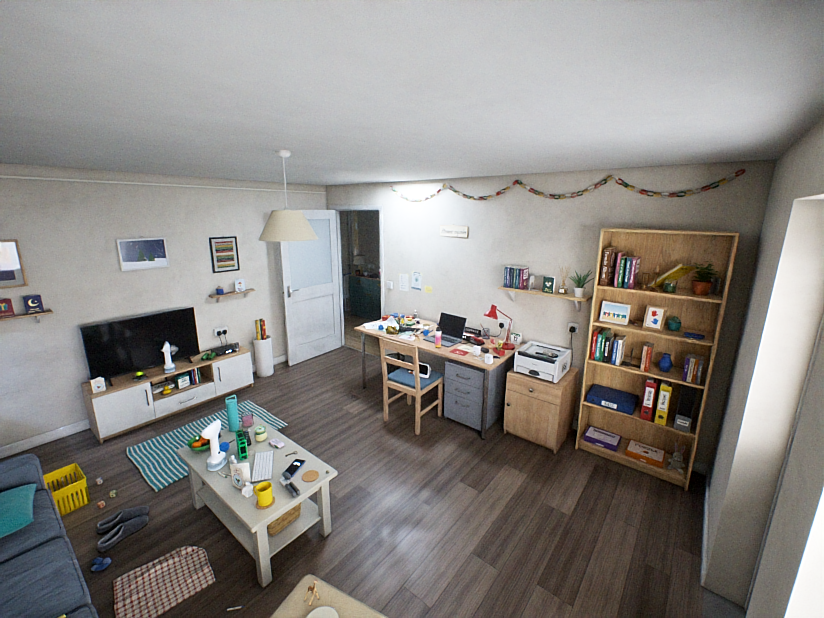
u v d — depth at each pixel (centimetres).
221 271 421.2
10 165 286.6
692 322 278.1
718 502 209.1
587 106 121.0
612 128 152.7
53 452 313.6
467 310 405.2
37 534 184.6
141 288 365.2
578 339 335.6
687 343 282.3
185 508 255.8
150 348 359.5
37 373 315.8
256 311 463.4
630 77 94.7
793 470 92.2
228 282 430.9
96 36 74.1
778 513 97.6
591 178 306.0
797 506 84.8
